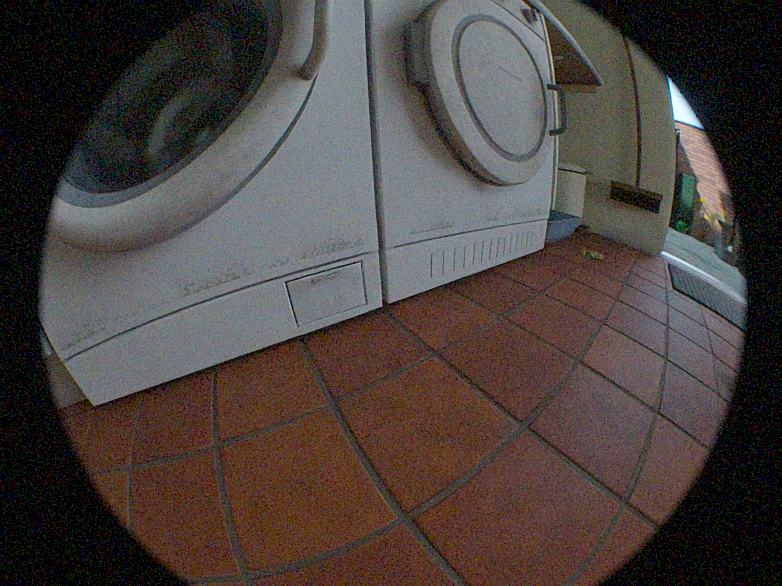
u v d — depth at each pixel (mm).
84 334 146
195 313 256
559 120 924
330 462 200
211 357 288
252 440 214
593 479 141
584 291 468
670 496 71
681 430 128
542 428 210
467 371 301
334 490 174
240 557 97
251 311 302
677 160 1796
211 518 122
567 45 402
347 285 371
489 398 261
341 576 100
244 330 306
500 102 331
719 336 217
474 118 325
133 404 216
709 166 1160
